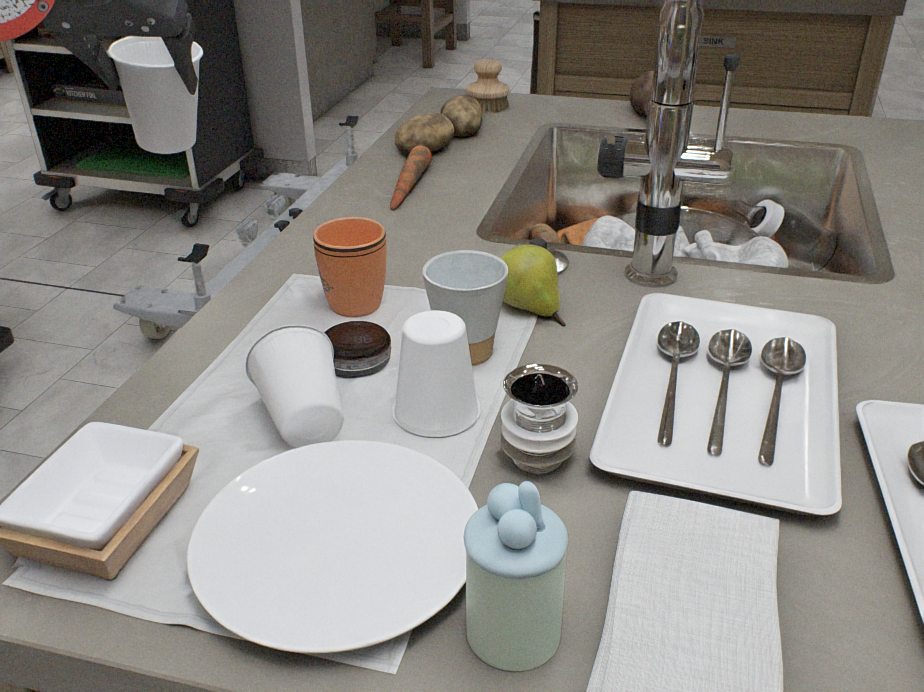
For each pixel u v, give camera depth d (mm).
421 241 1095
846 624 597
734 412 785
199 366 866
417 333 740
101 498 669
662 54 873
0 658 609
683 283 997
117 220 3319
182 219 3219
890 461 725
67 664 591
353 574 625
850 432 769
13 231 3245
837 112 2445
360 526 665
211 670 571
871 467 730
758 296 970
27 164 3808
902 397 811
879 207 1164
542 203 1473
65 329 2664
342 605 602
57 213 3377
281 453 722
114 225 3282
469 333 832
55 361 2518
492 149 1363
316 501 689
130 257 3062
